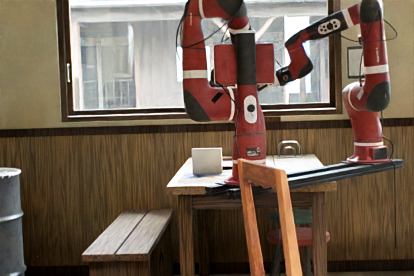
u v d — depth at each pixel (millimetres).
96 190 4610
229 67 3037
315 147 4519
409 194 4511
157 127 4555
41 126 4598
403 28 4439
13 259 3884
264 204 3401
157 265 4423
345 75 4477
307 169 3457
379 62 3360
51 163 4612
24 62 4574
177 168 4573
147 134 4567
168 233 4405
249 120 3006
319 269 3392
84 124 4583
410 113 4474
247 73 3004
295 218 4040
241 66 3007
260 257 2439
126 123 4569
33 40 4560
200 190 3343
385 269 4547
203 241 4467
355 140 3640
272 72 3090
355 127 3624
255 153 3003
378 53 3357
